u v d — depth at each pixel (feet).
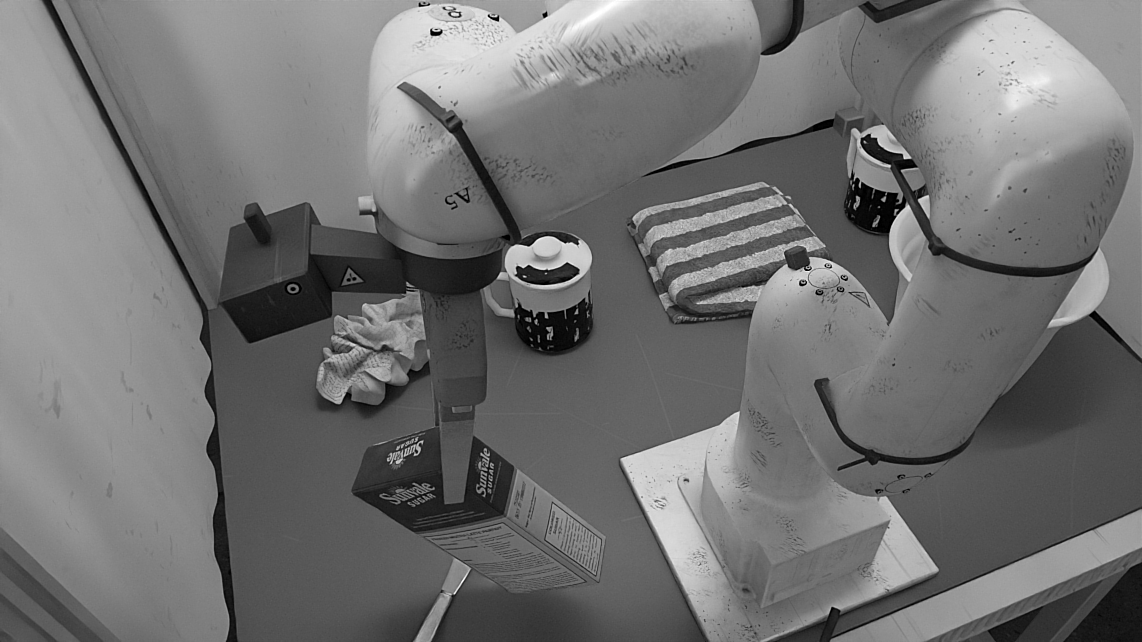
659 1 1.025
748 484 2.198
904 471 1.521
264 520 2.559
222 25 2.647
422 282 1.429
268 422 2.820
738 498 2.203
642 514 2.504
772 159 3.663
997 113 1.110
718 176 3.601
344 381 2.899
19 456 1.482
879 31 1.317
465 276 1.421
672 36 1.026
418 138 1.073
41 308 1.764
